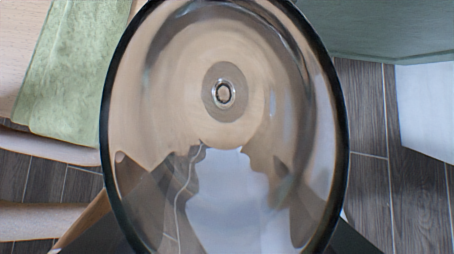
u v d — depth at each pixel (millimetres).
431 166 824
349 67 926
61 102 270
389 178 835
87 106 266
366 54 797
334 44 727
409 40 567
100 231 71
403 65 832
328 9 425
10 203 221
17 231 205
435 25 449
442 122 692
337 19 500
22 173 1028
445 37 507
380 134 866
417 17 425
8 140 367
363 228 816
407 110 829
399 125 863
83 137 264
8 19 314
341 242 65
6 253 970
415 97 796
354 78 916
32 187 1009
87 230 71
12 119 283
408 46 620
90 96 268
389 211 815
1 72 299
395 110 874
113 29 284
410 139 811
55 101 272
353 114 891
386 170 841
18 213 211
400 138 854
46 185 1002
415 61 738
